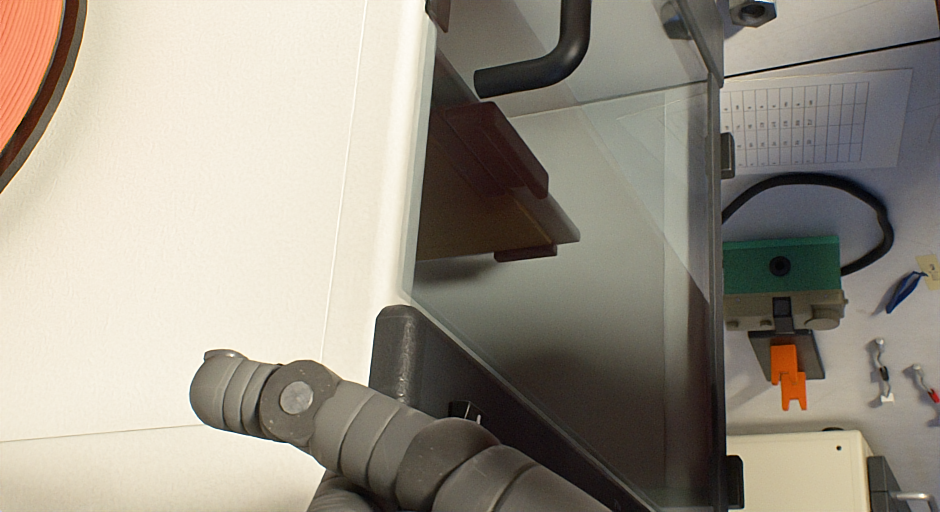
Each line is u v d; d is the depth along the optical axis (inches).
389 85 16.12
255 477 14.41
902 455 70.64
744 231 47.02
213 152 16.87
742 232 47.10
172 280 16.19
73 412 15.92
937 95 38.02
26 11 17.65
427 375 14.65
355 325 14.73
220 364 10.19
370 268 15.00
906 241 46.86
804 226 46.32
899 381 60.17
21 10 17.56
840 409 64.47
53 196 17.78
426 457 9.07
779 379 59.82
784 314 46.00
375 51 16.47
